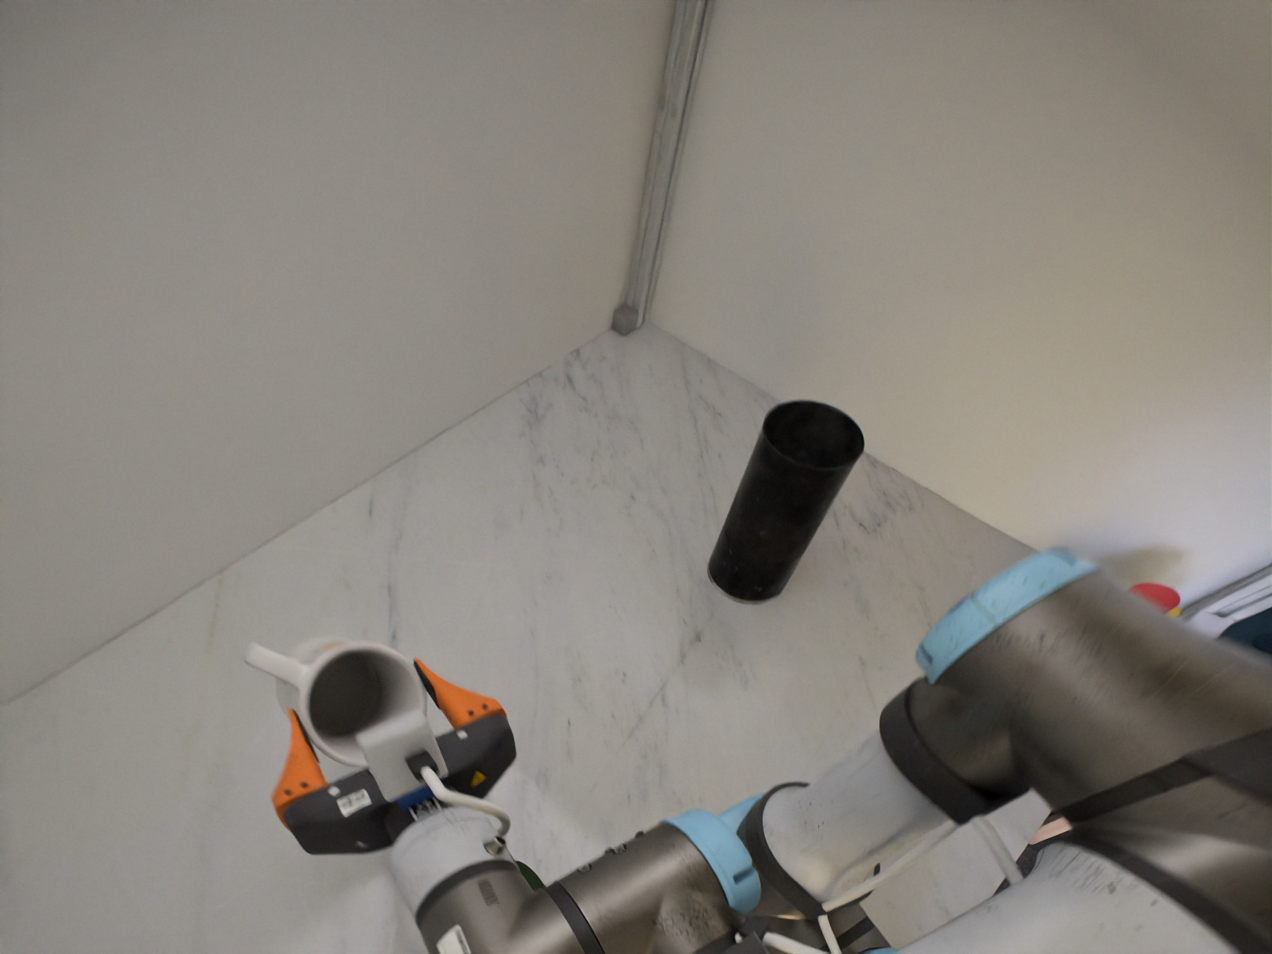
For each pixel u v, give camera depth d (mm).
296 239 627
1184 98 679
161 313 587
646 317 1042
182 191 559
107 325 568
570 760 717
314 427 767
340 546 830
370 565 820
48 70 505
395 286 725
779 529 710
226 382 659
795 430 710
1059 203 720
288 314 661
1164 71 679
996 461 844
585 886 320
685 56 823
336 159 619
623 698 754
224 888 642
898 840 385
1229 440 743
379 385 795
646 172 899
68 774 685
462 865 336
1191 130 682
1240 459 747
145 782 685
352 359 745
